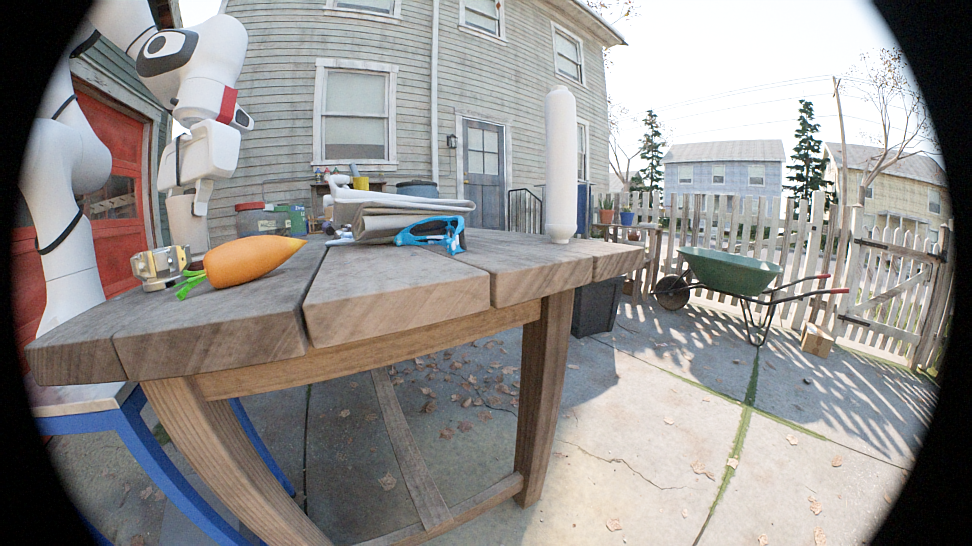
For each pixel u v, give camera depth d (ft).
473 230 2.317
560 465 2.337
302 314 0.473
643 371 3.868
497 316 1.205
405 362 4.508
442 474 2.281
